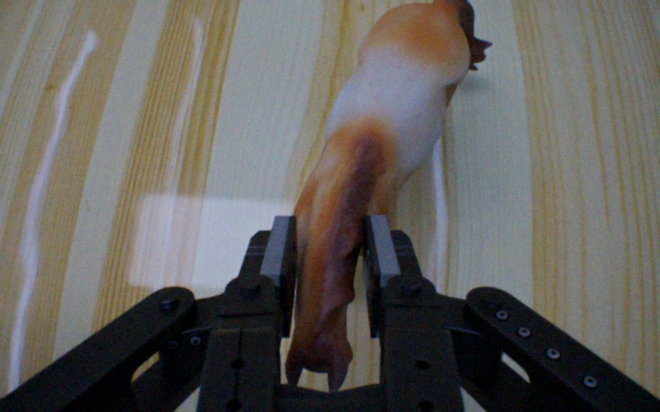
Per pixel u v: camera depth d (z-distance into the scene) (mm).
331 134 184
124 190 305
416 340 78
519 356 82
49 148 321
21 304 285
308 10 340
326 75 321
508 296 97
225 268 284
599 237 272
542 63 312
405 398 66
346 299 125
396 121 174
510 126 299
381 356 107
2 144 326
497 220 280
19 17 368
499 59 316
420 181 292
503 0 332
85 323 279
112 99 329
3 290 289
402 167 178
